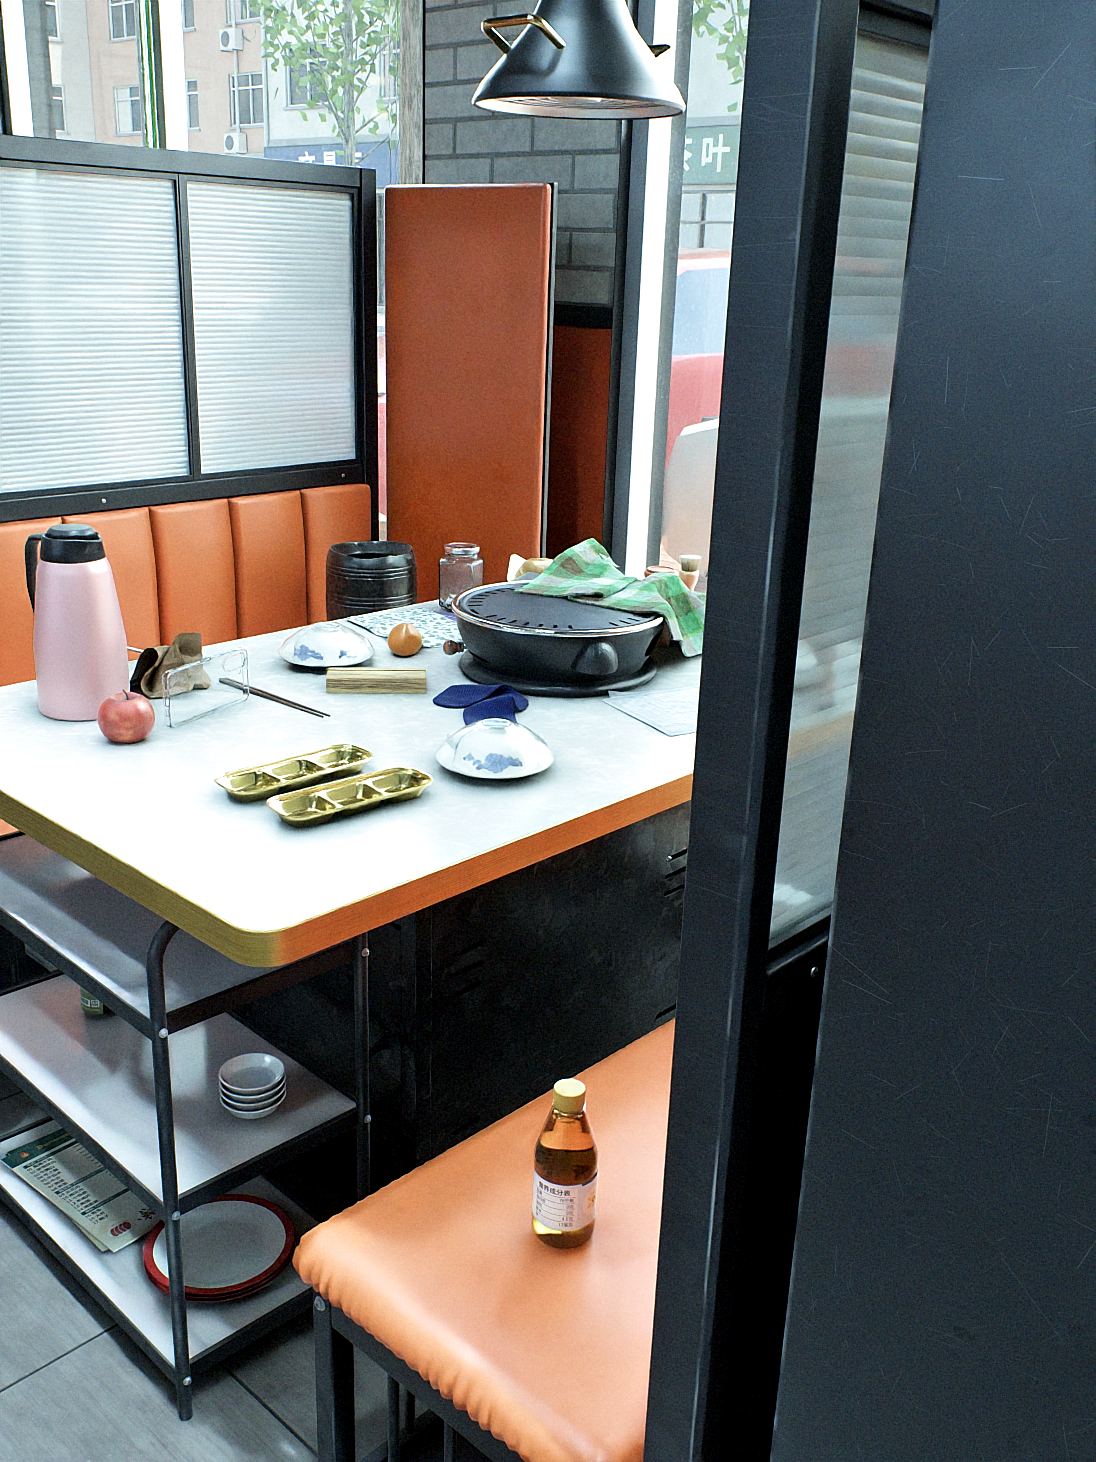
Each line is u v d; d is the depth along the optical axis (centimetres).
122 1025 196.5
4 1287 190.0
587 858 200.9
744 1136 94.3
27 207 240.6
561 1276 130.0
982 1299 80.4
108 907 177.9
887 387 86.9
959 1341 82.2
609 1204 140.6
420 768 176.5
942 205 67.6
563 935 201.3
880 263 82.5
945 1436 84.6
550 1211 131.7
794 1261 90.2
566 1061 210.0
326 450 301.5
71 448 257.8
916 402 70.9
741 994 89.0
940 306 68.8
